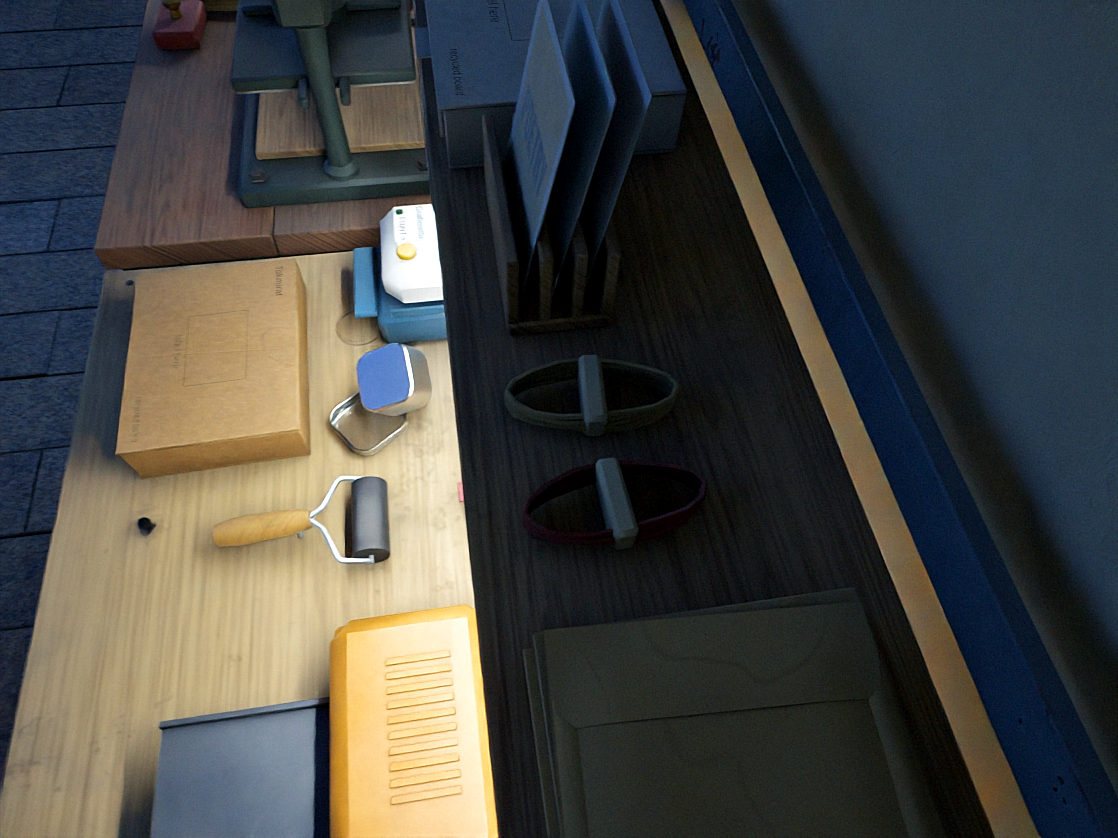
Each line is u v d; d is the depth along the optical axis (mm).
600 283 509
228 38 1295
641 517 456
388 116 1129
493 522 451
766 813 327
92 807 685
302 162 1088
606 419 470
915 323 448
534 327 519
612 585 433
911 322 452
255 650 763
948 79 396
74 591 788
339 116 1006
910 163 436
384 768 626
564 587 431
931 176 418
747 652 364
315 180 1069
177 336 894
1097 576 335
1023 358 365
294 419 840
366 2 1063
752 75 505
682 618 374
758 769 336
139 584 794
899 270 458
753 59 515
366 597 795
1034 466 366
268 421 837
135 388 854
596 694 351
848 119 496
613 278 490
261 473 866
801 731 345
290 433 839
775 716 348
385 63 1011
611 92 405
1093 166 314
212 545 819
